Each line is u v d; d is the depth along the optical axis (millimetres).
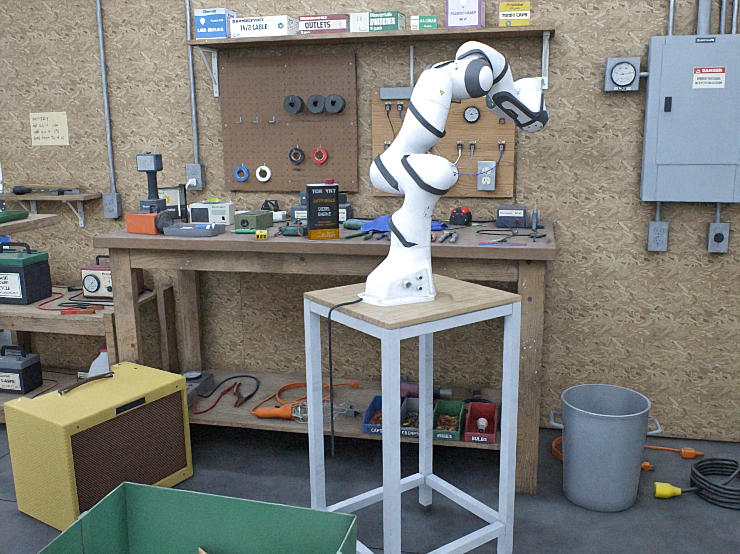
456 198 2913
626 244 2800
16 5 3173
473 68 1910
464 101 2805
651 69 2558
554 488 2543
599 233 2814
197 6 2987
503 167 2825
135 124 3164
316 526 1475
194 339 3258
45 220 1443
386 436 1761
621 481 2348
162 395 2491
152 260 2646
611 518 2342
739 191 2577
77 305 2996
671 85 2550
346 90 2896
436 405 2661
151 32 3057
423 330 1758
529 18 2575
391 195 2951
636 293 2831
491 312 1890
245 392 3017
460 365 3060
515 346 1967
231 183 3093
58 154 3284
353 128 2922
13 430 2333
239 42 2778
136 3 3044
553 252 2258
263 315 3220
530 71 2745
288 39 2728
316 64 2901
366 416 2641
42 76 3218
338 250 2419
